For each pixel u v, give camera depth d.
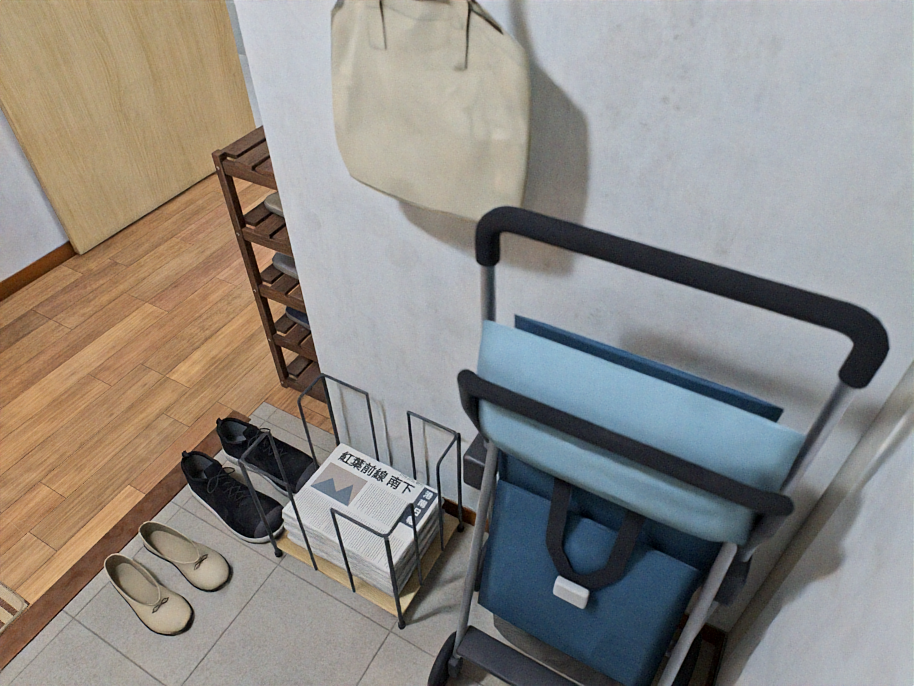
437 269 1.080
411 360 1.279
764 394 0.907
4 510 1.613
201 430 1.786
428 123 0.798
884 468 0.724
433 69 0.757
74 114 2.164
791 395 0.885
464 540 1.539
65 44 2.065
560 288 0.972
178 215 2.557
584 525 0.942
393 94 0.802
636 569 0.923
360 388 1.443
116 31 2.196
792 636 0.840
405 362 1.294
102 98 2.231
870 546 0.674
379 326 1.262
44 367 1.967
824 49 0.621
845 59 0.618
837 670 0.635
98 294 2.212
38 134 2.084
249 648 1.367
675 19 0.669
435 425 1.318
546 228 0.674
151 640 1.382
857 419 0.857
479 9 0.688
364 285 1.205
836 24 0.604
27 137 2.057
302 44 0.928
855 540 0.731
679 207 0.796
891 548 0.615
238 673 1.332
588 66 0.744
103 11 2.136
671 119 0.734
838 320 0.575
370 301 1.226
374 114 0.837
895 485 0.668
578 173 0.836
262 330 2.073
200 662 1.350
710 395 0.703
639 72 0.720
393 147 0.855
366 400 1.394
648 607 0.941
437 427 1.385
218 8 2.521
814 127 0.667
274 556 1.516
